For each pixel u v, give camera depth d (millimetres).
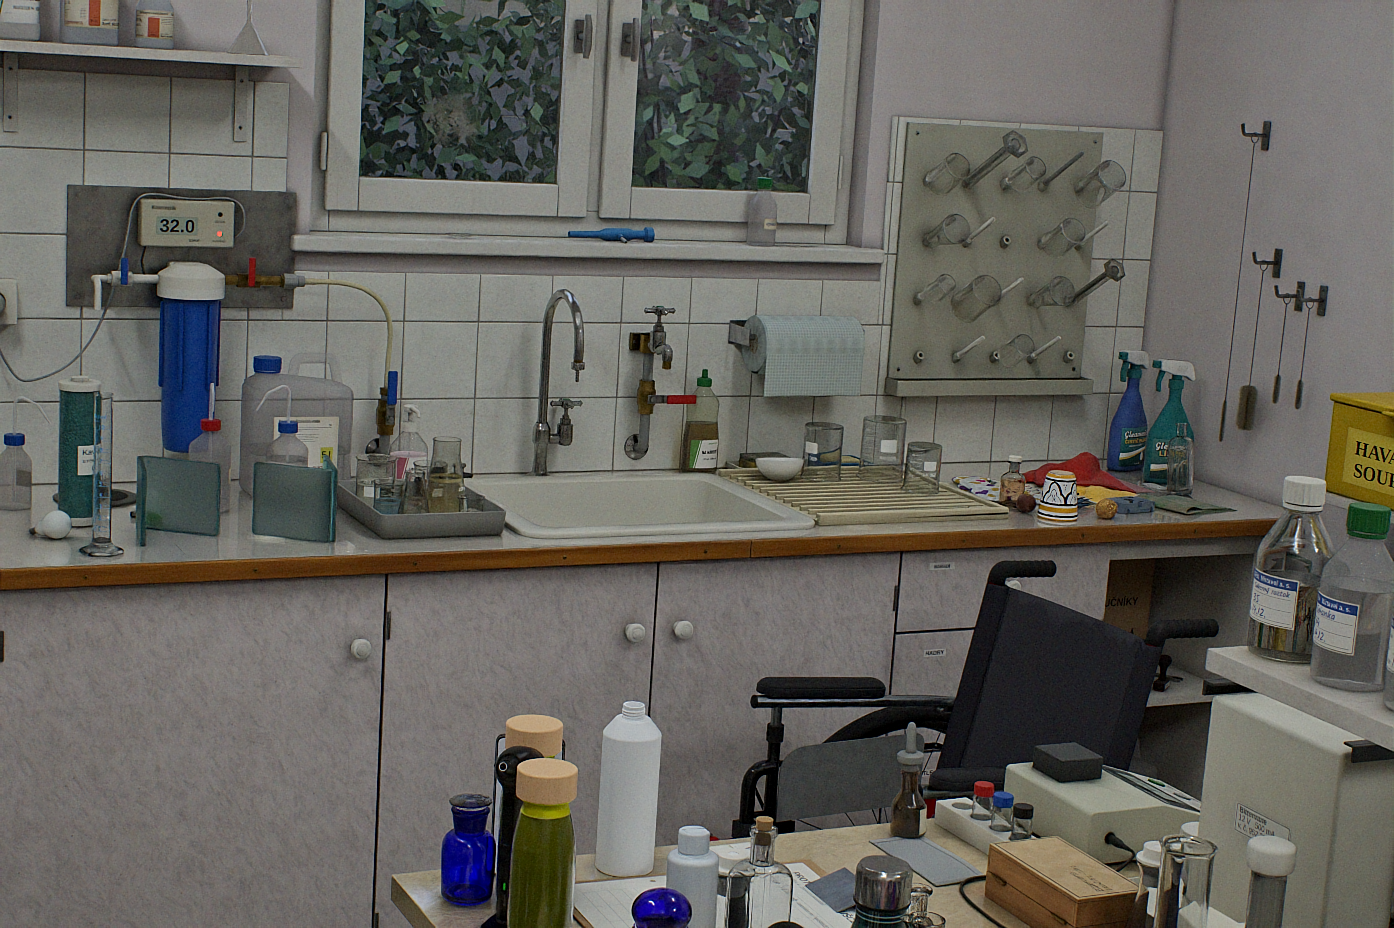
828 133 4637
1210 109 4784
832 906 2366
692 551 3896
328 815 3721
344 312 4208
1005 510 4277
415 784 3778
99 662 3504
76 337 4004
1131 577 4714
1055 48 4782
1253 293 4667
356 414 4257
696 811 4027
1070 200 4846
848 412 4724
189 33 3995
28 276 3948
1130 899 2308
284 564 3581
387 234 4263
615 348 4464
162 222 3988
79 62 3923
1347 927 2051
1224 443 4762
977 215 4752
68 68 3917
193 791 3611
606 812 2420
